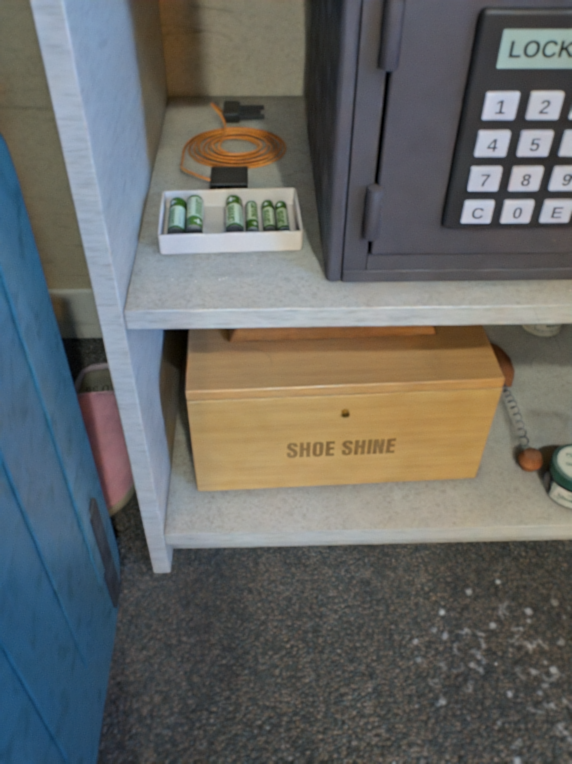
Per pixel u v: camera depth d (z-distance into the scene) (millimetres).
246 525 731
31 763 434
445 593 754
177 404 852
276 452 727
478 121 460
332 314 538
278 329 700
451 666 697
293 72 802
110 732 649
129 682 682
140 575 765
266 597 748
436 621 731
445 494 763
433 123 467
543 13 417
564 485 732
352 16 424
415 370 684
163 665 694
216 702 670
